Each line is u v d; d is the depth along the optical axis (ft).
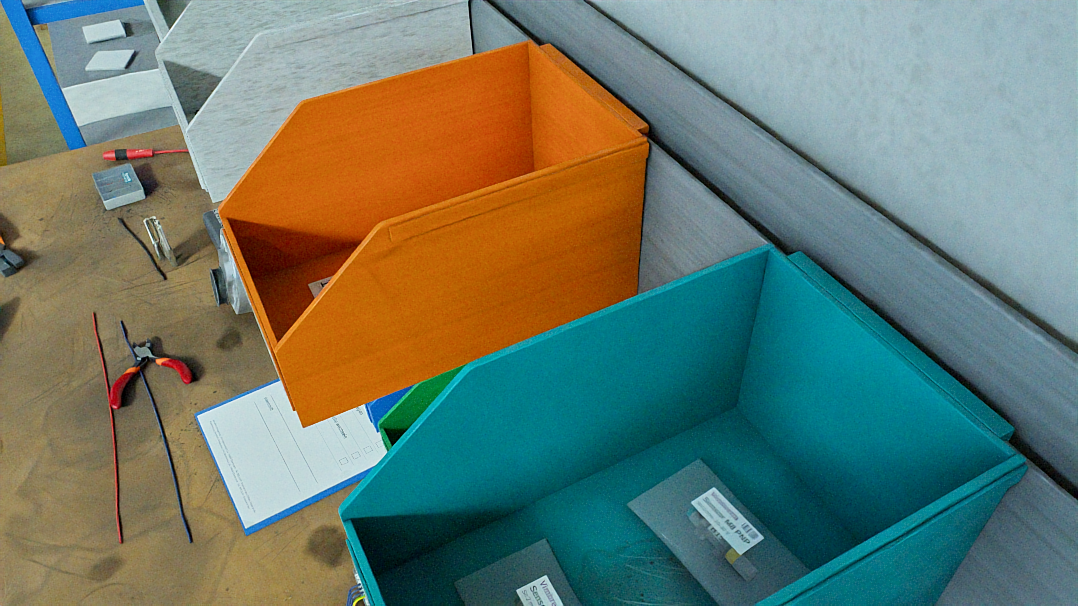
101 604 3.054
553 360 1.228
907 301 1.185
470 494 1.340
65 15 6.483
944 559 1.123
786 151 1.320
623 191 1.623
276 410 3.717
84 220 4.801
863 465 1.294
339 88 2.126
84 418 3.705
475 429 1.240
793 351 1.357
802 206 1.321
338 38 2.044
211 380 3.873
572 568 1.356
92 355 3.997
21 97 11.910
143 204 4.915
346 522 1.221
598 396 1.344
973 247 1.135
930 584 1.174
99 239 4.668
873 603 1.084
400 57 2.154
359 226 1.960
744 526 1.340
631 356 1.320
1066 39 0.930
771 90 1.400
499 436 1.281
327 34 2.018
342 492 3.410
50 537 3.263
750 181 1.421
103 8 6.580
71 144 7.055
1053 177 0.998
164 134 5.501
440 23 2.150
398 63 2.162
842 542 1.377
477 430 1.244
